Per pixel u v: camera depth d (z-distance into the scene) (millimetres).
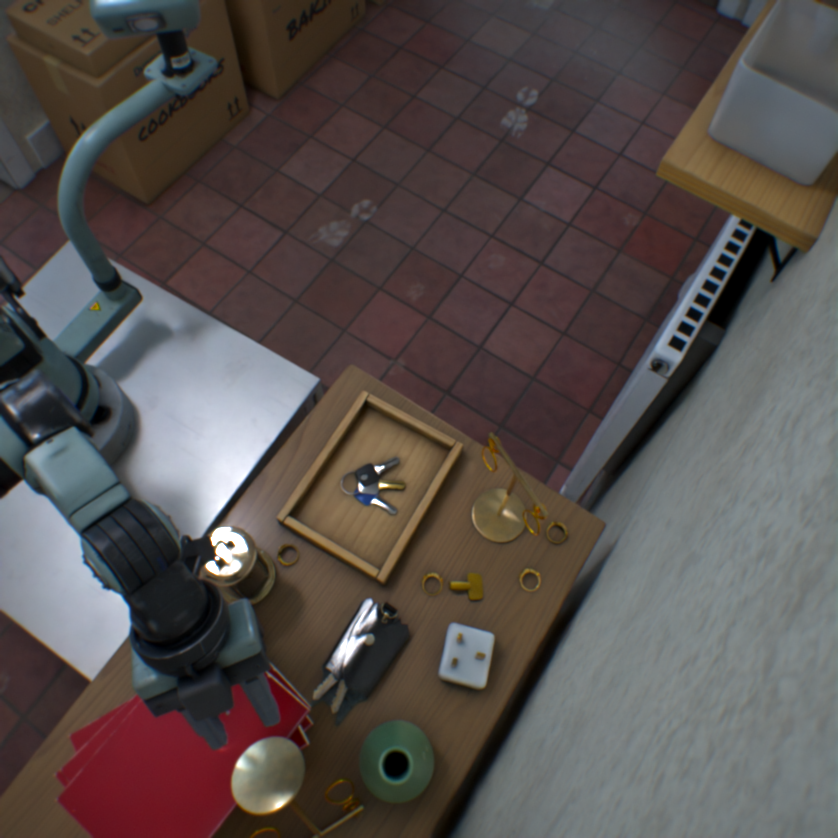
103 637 780
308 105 2080
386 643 655
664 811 224
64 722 634
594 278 1834
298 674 657
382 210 1917
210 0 1692
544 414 1663
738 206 634
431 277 1827
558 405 1674
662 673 321
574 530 720
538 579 693
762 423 421
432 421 769
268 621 676
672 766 242
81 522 366
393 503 722
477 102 2097
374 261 1845
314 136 2027
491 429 1645
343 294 1799
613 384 1702
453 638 646
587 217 1918
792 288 601
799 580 232
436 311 1783
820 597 209
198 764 536
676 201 1949
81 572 810
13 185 1917
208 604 418
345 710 642
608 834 260
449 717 643
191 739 544
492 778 612
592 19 2276
